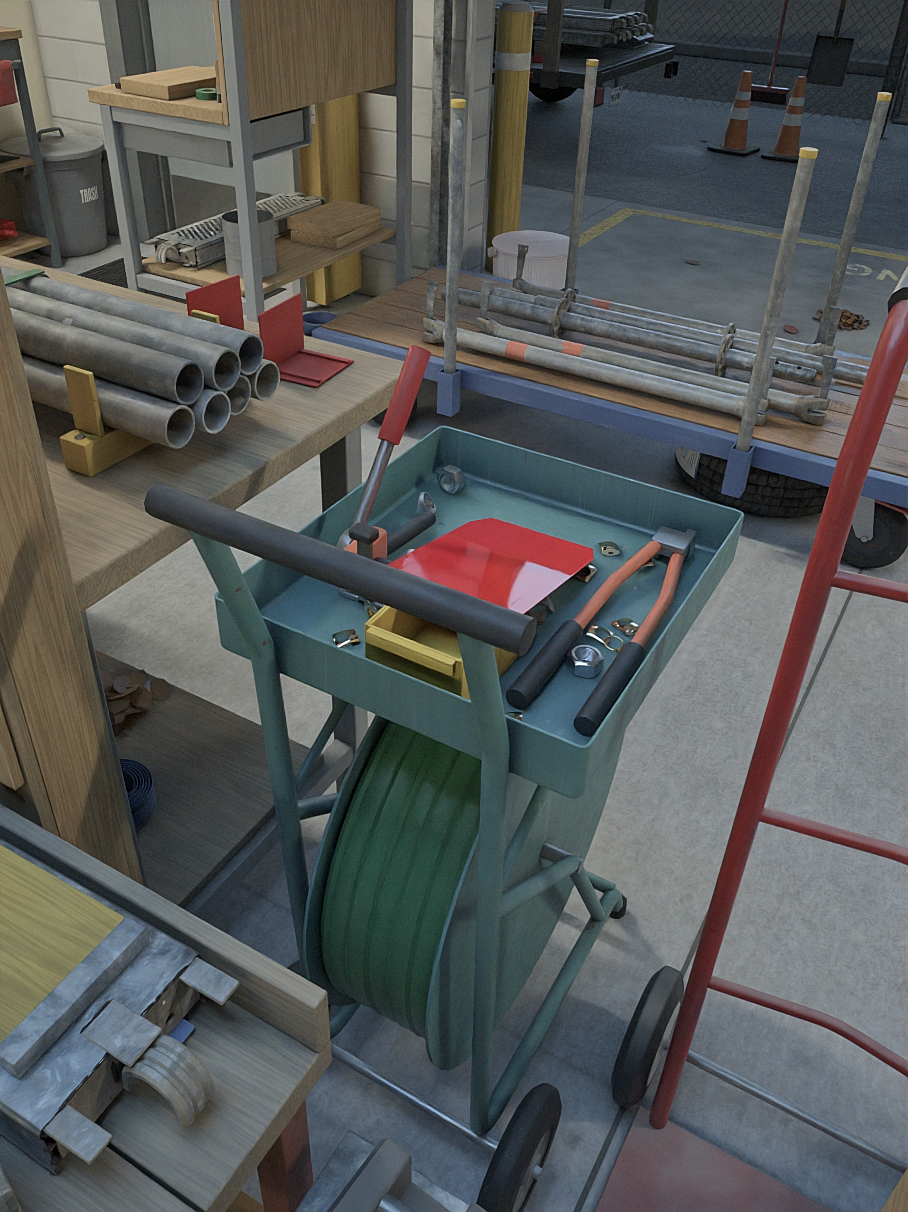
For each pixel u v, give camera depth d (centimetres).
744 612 244.6
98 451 112.8
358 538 101.8
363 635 103.7
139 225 459.0
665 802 193.9
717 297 425.8
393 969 112.1
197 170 447.6
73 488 111.1
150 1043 79.4
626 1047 136.0
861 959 167.0
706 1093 147.9
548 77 595.3
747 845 106.3
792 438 254.4
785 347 291.0
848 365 272.3
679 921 172.0
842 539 83.5
